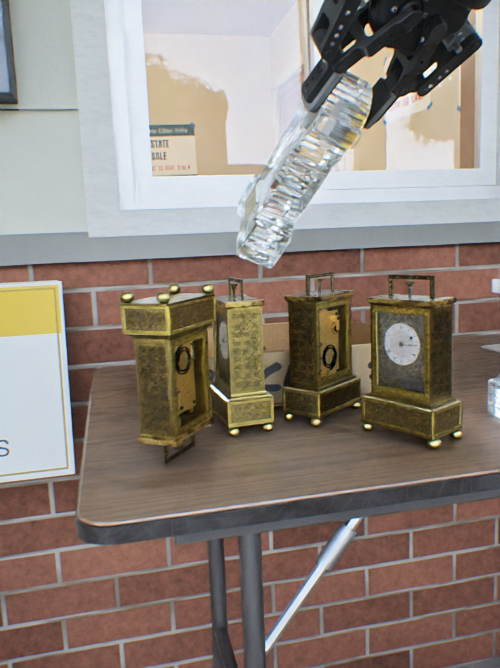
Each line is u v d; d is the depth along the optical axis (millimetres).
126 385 912
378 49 440
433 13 434
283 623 848
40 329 982
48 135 1031
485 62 1226
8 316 972
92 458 611
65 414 985
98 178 1038
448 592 1317
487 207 1191
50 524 1106
